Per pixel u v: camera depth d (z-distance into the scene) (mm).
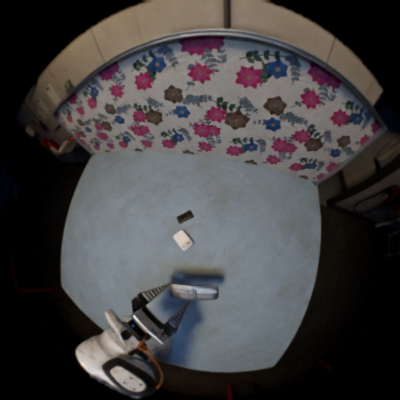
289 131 341
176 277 446
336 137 247
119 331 94
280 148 438
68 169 1779
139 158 650
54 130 572
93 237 504
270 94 239
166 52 149
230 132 439
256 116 335
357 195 716
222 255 470
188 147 583
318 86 134
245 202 537
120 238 503
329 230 1134
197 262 465
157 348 281
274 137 395
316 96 168
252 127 386
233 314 379
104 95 259
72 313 678
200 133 477
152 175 604
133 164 639
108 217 539
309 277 398
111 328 107
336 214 1192
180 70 214
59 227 1289
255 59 148
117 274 443
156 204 551
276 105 267
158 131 493
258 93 250
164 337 137
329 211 1218
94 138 537
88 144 599
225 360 263
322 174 468
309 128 287
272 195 543
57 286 833
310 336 584
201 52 155
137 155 660
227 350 296
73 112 279
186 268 458
